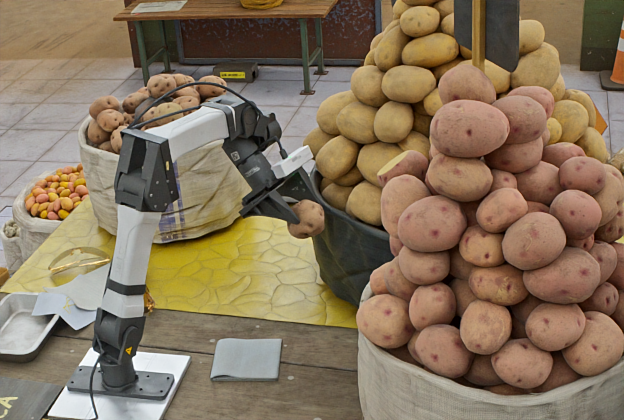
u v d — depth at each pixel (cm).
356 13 517.2
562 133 162.7
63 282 211.1
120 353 166.8
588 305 124.0
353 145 172.1
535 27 155.3
